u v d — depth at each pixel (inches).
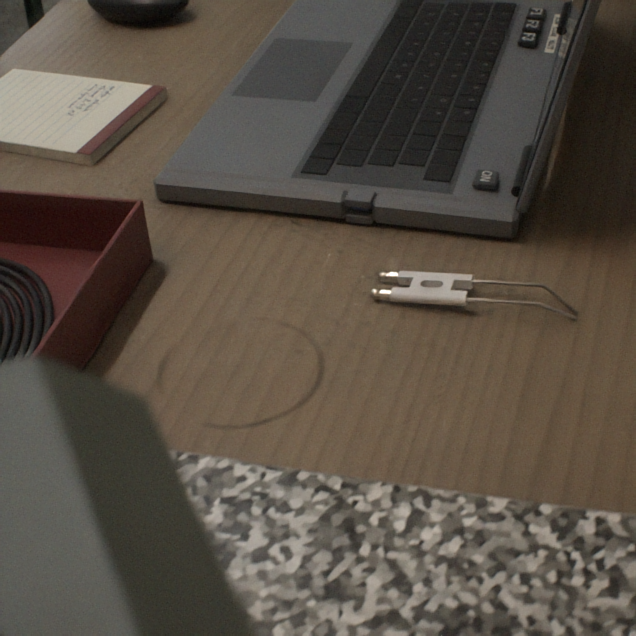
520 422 20.91
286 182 26.93
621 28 34.50
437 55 31.69
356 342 23.09
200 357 23.05
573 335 22.78
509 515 11.03
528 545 10.70
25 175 29.54
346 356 22.77
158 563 3.57
